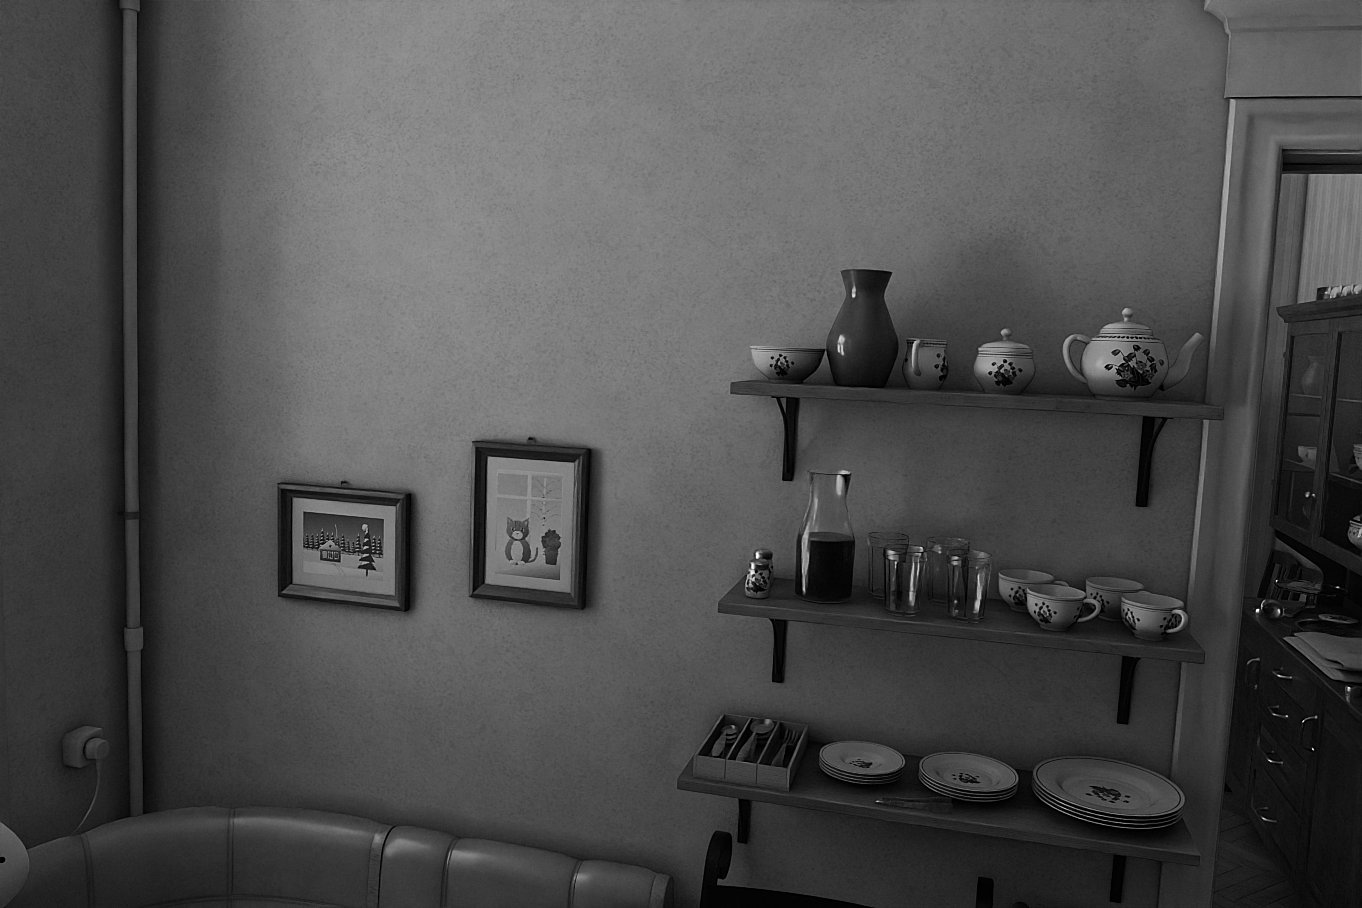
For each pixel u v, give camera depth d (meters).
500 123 1.955
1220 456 1.668
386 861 2.028
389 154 2.020
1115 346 1.559
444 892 1.998
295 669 2.172
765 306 1.852
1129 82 1.668
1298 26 1.582
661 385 1.914
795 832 1.917
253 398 2.145
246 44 2.083
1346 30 1.571
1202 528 1.681
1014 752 1.802
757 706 1.917
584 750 2.015
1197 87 1.643
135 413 2.158
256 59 2.080
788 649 1.893
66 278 2.022
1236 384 1.654
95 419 2.115
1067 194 1.707
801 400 1.849
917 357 1.645
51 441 2.013
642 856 2.001
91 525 2.122
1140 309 1.692
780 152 1.823
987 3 1.715
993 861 1.827
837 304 1.819
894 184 1.777
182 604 2.235
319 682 2.160
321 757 2.174
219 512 2.190
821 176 1.808
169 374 2.195
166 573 2.239
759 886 1.944
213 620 2.217
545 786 2.043
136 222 2.127
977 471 1.780
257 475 2.158
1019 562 1.775
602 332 1.936
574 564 1.974
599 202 1.917
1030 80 1.707
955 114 1.742
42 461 1.996
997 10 1.711
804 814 1.910
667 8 1.855
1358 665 3.277
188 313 2.170
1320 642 3.611
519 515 2.001
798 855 1.919
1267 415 5.390
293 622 2.164
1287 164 1.692
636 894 1.900
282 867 2.069
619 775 2.000
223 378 2.160
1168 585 1.715
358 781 2.155
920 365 1.668
